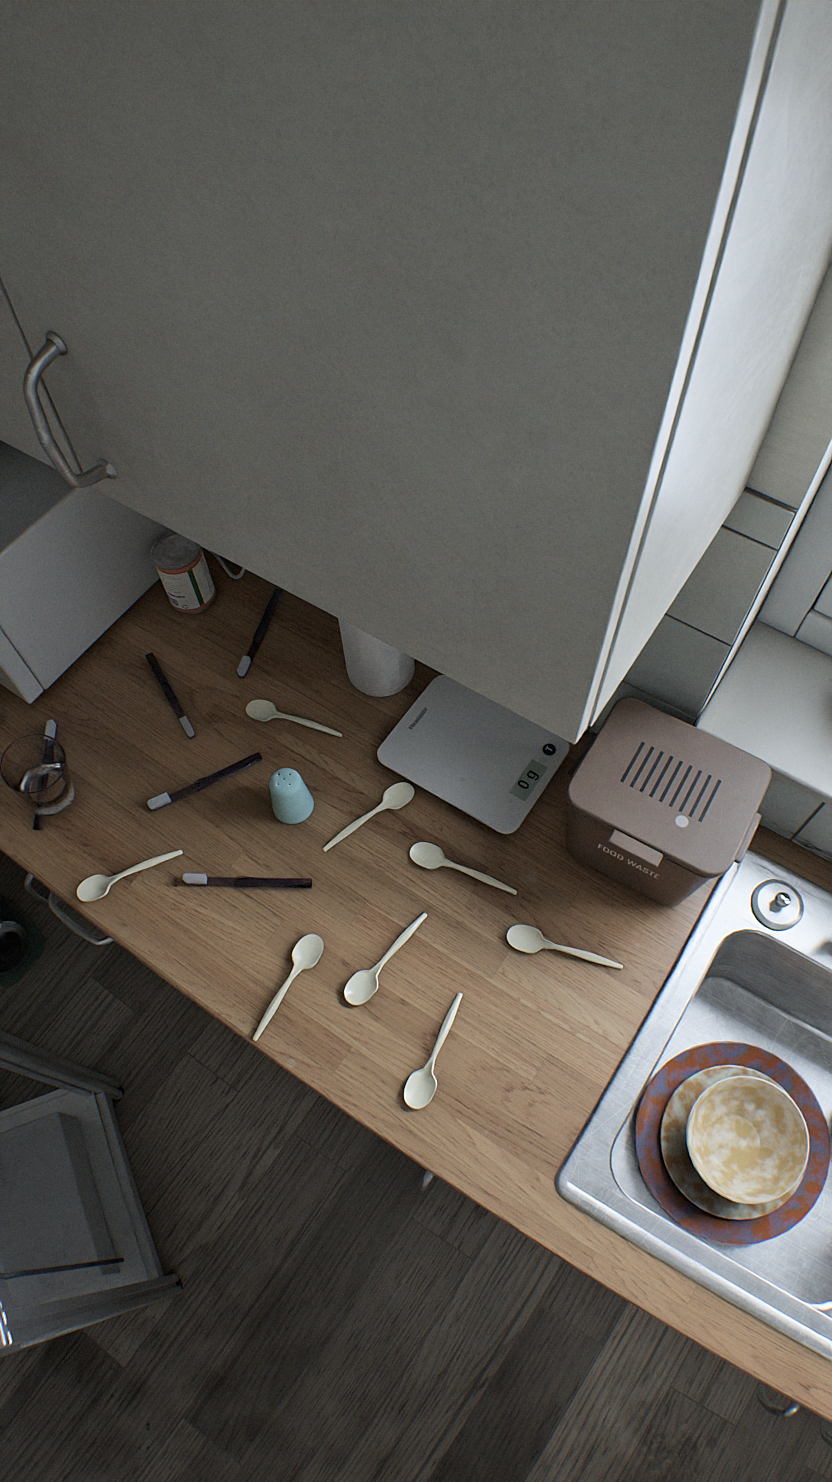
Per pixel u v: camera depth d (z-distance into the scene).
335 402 0.477
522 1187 0.907
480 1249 1.632
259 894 1.089
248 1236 1.648
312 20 0.300
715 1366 1.502
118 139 0.406
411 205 0.347
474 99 0.294
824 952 1.031
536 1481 1.407
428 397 0.432
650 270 0.310
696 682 0.982
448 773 1.154
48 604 1.160
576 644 0.521
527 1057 0.980
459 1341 1.543
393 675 1.200
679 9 0.233
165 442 0.620
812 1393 0.785
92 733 1.217
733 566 0.816
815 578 1.003
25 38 0.381
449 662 0.626
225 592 1.347
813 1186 1.023
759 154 0.283
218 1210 1.674
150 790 1.169
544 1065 0.975
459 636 0.591
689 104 0.255
